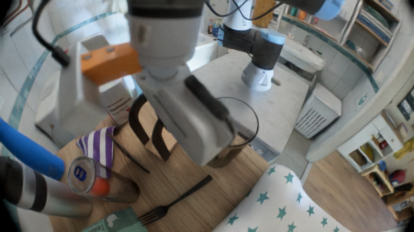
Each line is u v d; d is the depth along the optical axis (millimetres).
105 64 74
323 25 907
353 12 573
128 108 323
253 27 1486
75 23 731
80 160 122
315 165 1194
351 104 852
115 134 314
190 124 103
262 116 402
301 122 1364
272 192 198
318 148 1087
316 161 1158
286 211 181
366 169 1007
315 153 1118
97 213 180
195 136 106
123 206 208
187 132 115
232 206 240
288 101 461
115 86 257
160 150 241
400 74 252
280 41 341
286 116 412
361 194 871
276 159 1237
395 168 620
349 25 616
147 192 239
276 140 351
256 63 428
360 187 939
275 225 164
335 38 882
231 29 349
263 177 249
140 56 91
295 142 1377
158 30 74
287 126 386
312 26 930
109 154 257
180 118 111
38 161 130
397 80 286
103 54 76
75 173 110
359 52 624
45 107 276
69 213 115
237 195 255
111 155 260
